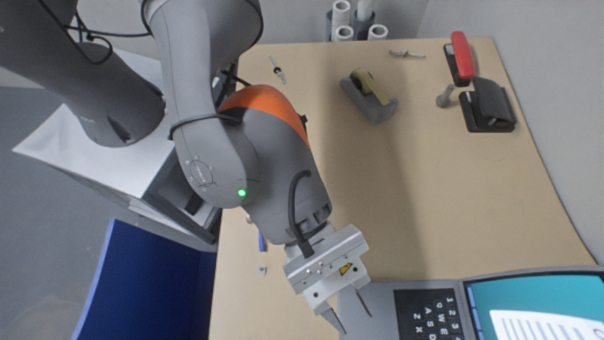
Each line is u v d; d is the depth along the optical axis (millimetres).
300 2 1306
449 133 714
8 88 1774
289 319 553
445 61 813
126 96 785
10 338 1230
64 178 1515
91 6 1316
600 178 576
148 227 1390
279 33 1448
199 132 311
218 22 323
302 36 1465
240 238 621
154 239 680
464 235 609
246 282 583
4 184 1511
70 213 1432
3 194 1488
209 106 309
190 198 1179
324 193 381
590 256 587
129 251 603
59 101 1733
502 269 578
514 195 642
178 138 328
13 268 1336
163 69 339
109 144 848
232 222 636
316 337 539
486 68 798
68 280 1300
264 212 357
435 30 1252
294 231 309
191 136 315
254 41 423
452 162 681
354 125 733
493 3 860
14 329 1241
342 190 660
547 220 617
